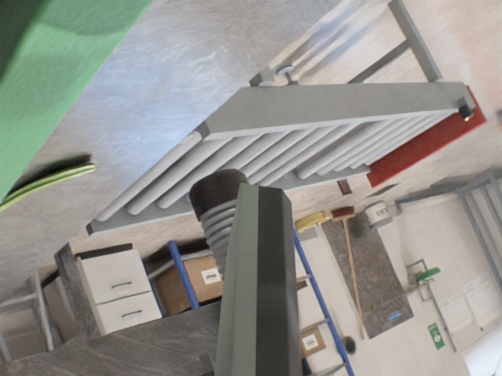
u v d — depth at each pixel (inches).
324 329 229.07
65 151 11.32
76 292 61.65
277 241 3.67
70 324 156.74
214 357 37.47
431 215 312.14
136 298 154.21
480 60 128.57
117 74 9.42
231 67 10.78
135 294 162.83
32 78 4.77
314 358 219.58
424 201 308.86
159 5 8.11
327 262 246.29
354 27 89.43
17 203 12.78
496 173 317.34
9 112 5.12
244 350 2.90
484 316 304.68
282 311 3.16
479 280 316.16
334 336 202.83
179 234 175.15
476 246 329.27
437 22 99.27
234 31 9.59
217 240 38.70
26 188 11.90
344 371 226.03
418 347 259.73
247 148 61.08
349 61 101.42
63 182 12.73
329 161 79.60
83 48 4.68
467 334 287.98
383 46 100.68
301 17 9.99
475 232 321.72
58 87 5.08
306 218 227.99
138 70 9.57
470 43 115.52
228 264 4.23
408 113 68.45
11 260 16.57
